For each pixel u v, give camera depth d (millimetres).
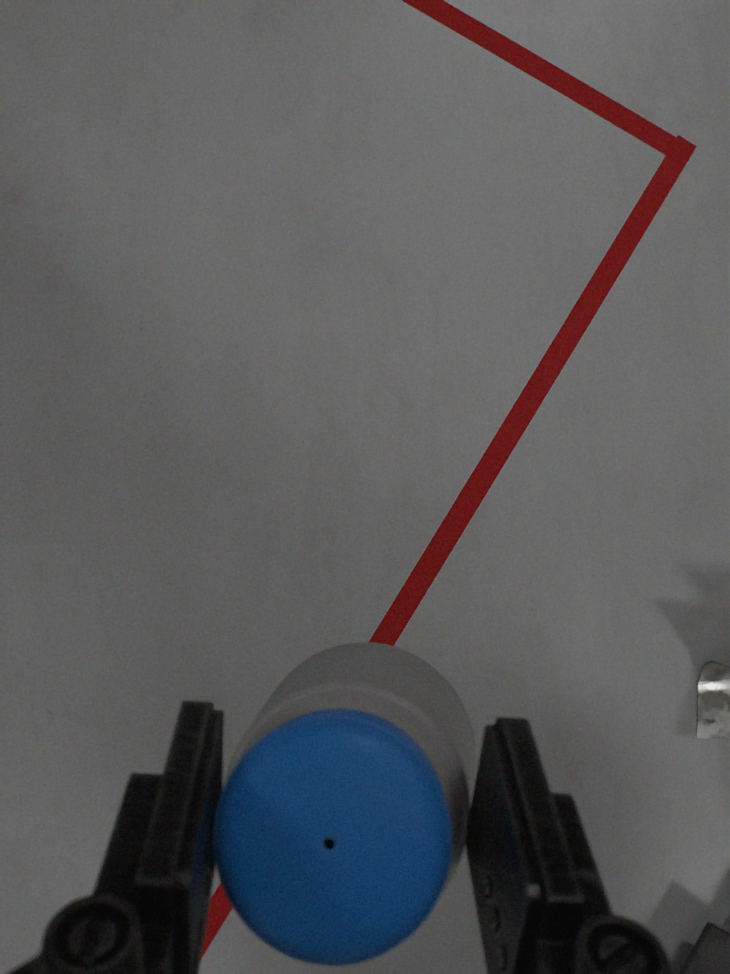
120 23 537
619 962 108
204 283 530
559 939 115
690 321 543
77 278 526
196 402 525
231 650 518
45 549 516
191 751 132
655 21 553
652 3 554
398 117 541
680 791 526
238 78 538
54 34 534
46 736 510
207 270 530
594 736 525
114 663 514
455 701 218
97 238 528
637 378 539
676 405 539
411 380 532
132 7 538
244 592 520
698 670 531
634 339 540
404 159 540
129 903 109
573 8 551
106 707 513
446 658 524
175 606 518
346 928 128
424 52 545
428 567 526
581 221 543
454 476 530
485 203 541
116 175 531
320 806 131
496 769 138
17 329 523
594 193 545
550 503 532
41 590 515
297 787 132
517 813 127
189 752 132
